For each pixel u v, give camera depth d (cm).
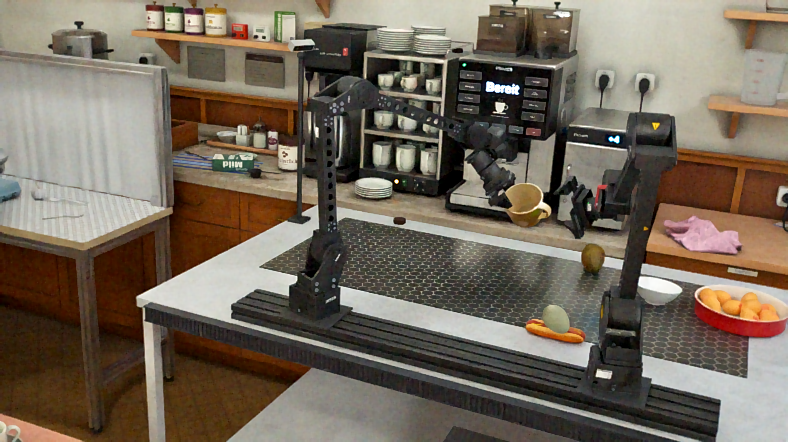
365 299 215.8
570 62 292.2
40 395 326.4
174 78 396.7
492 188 213.0
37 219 297.6
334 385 301.0
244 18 372.2
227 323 198.5
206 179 322.9
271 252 246.4
